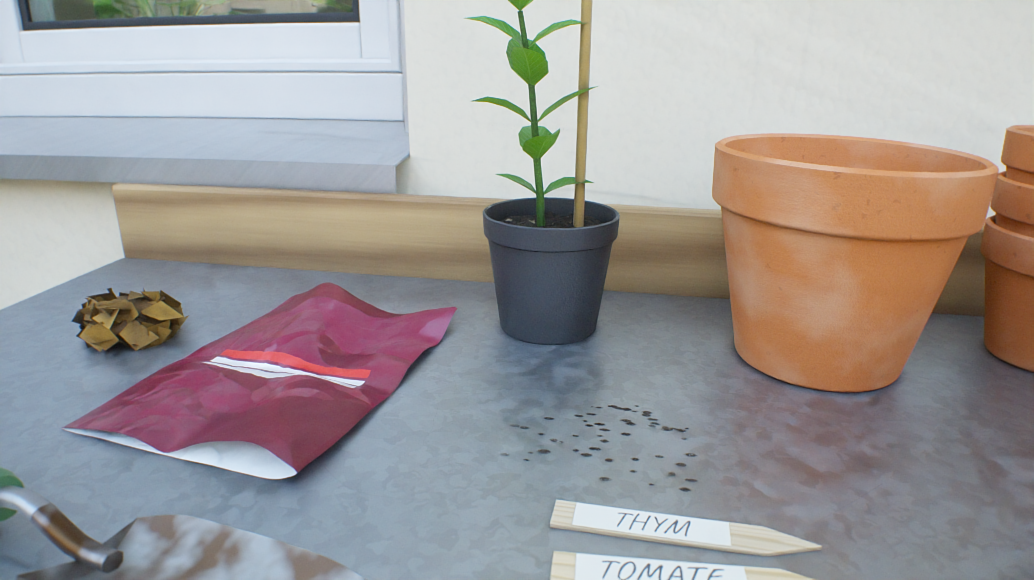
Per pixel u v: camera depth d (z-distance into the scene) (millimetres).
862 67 560
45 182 739
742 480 336
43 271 782
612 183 631
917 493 325
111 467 338
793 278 397
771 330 424
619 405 407
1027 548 286
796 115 583
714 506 317
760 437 374
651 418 392
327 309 506
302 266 649
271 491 323
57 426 373
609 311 553
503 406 405
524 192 649
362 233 627
